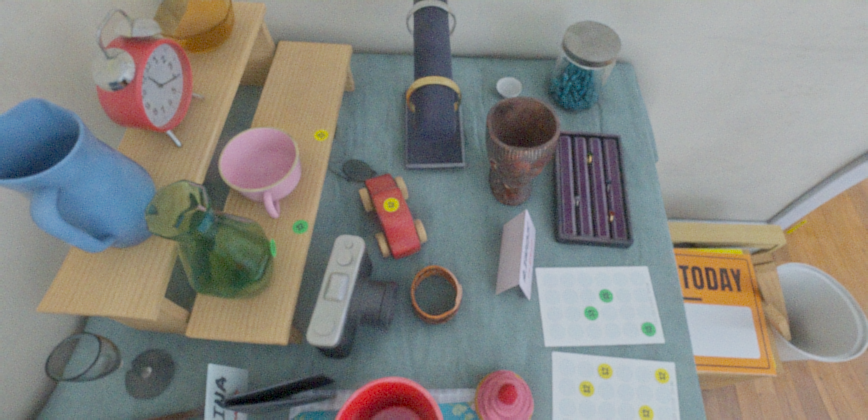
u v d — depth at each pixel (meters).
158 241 0.469
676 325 0.588
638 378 0.555
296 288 0.522
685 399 0.545
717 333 1.014
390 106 0.746
